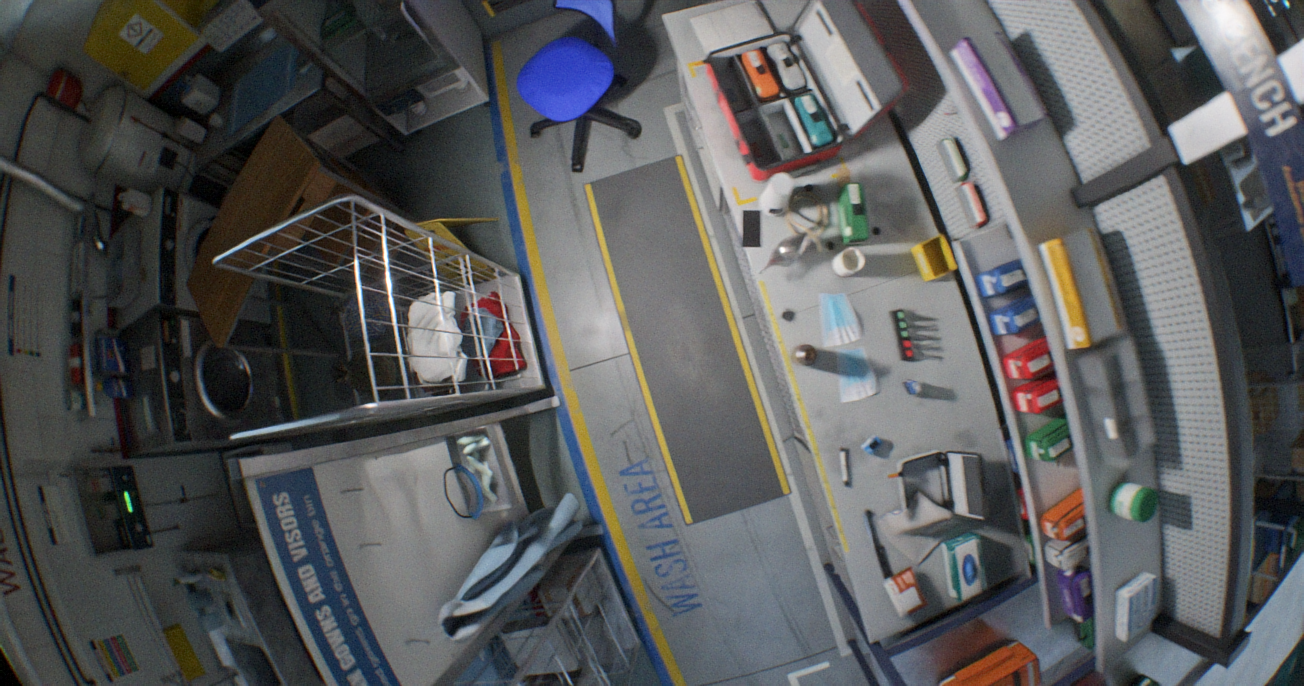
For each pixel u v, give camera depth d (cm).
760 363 250.8
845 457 156.1
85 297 106.0
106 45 92.0
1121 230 89.0
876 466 155.7
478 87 253.3
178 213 168.7
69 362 91.7
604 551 230.4
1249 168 184.5
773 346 237.8
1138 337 89.2
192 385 156.7
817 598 225.2
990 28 107.2
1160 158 69.1
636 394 247.4
